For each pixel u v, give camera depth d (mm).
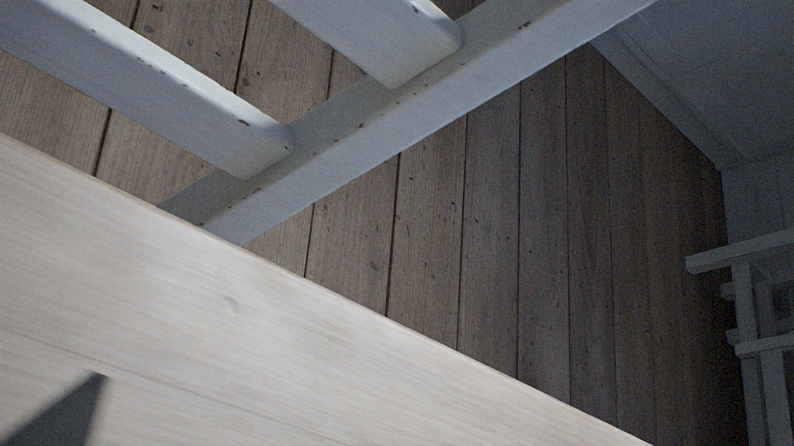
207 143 506
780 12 2150
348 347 282
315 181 521
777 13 2154
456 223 1672
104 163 1143
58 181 223
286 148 512
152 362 229
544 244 1885
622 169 2256
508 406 336
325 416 268
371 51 449
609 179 2191
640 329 2104
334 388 273
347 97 499
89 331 218
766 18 2171
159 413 227
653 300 2196
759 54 2279
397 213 1552
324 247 1398
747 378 2203
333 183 524
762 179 2657
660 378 2116
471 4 1930
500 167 1835
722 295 2506
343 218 1447
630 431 1947
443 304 1580
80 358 215
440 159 1687
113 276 227
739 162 2698
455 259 1641
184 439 230
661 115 2534
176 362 234
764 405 2166
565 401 1789
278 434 253
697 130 2597
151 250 238
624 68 2382
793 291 2466
